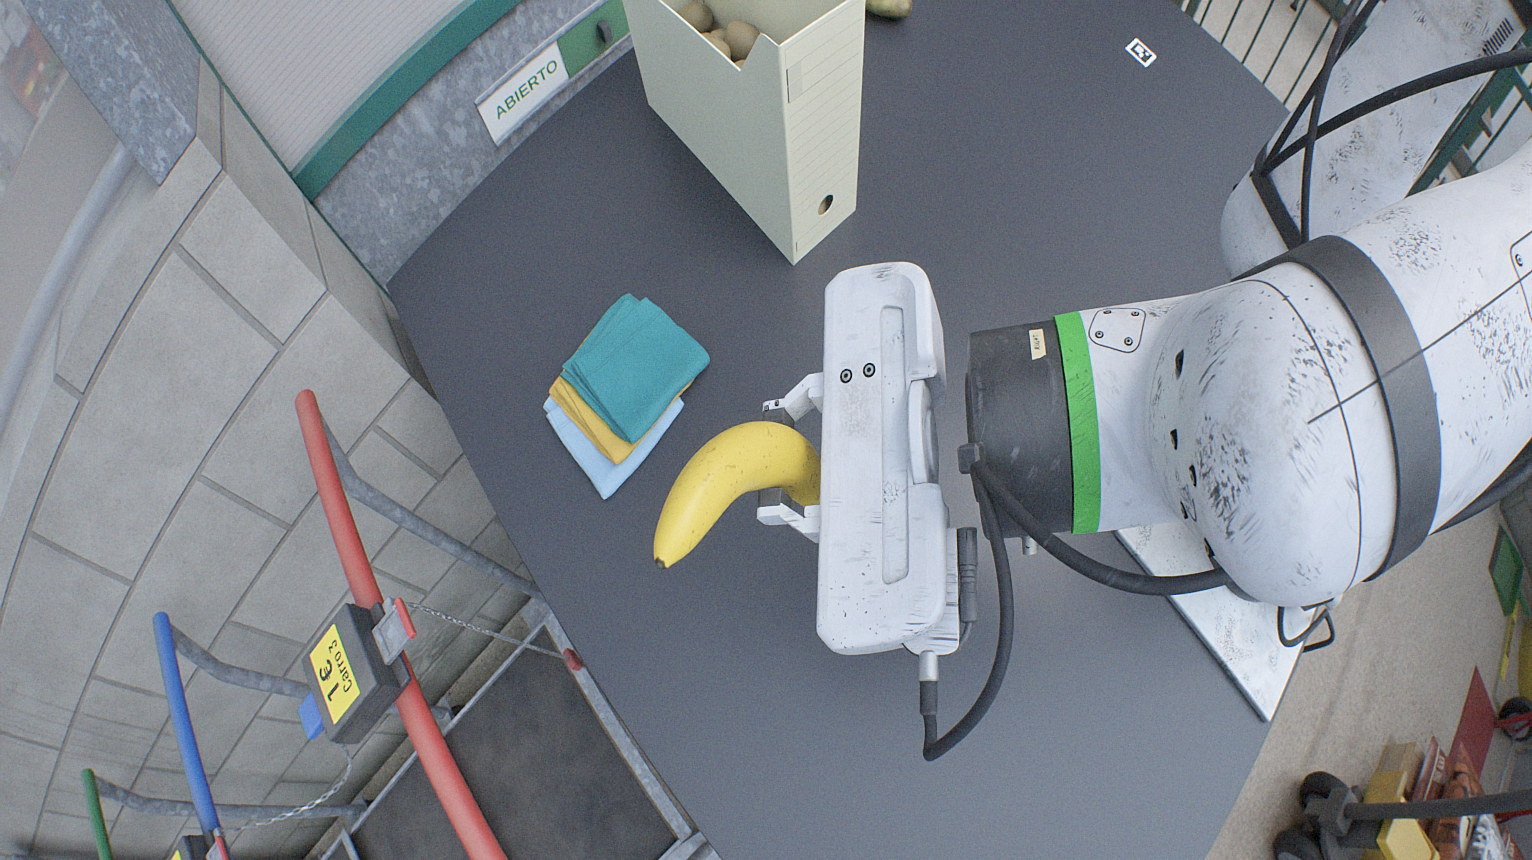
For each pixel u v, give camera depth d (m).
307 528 0.731
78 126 0.264
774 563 0.591
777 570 0.588
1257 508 0.149
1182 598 0.543
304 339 0.585
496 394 0.663
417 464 0.868
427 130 0.795
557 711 1.180
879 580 0.330
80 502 0.362
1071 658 0.545
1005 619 0.261
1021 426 0.294
